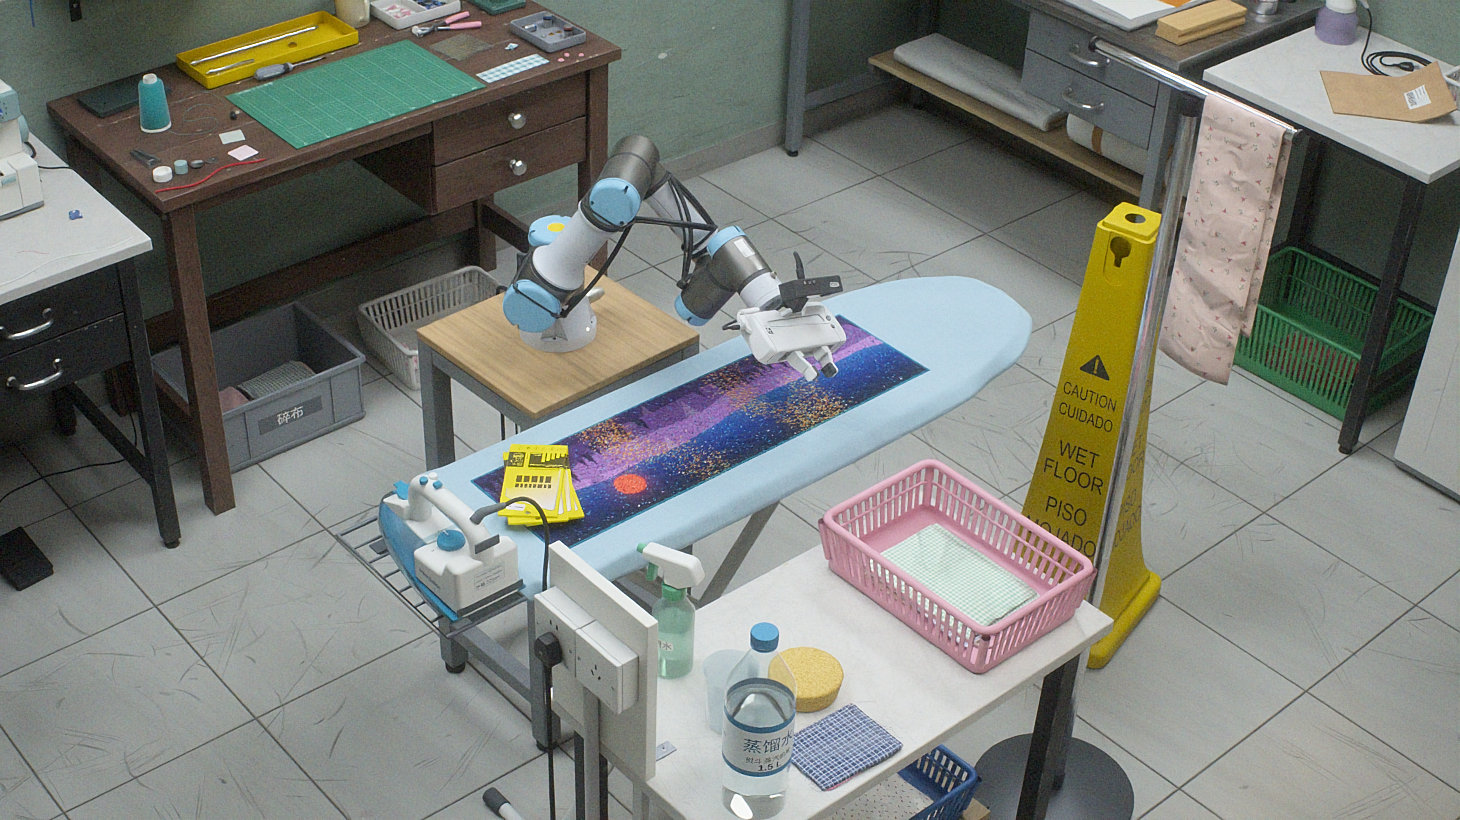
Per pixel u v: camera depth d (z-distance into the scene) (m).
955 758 3.049
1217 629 3.825
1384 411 4.479
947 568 2.817
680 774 2.490
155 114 3.712
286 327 4.399
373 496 4.079
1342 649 3.785
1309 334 4.394
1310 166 4.649
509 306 2.979
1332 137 3.990
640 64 4.938
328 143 3.710
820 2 5.280
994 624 2.727
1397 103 4.091
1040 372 4.557
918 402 3.055
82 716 3.499
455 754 3.471
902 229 5.088
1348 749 3.552
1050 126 5.065
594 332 3.187
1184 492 4.193
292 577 3.853
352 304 4.675
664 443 2.945
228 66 3.956
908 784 3.107
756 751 2.343
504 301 2.976
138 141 3.700
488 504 2.808
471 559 2.562
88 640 3.670
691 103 5.135
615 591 2.363
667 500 2.831
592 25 4.761
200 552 3.903
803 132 5.496
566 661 2.436
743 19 5.110
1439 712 3.639
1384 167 3.955
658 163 2.955
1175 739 3.565
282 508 4.032
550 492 2.795
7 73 3.744
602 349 3.166
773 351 2.771
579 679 2.428
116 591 3.792
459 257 4.839
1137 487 3.689
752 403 3.040
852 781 2.490
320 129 3.751
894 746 2.530
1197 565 3.988
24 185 3.504
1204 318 2.715
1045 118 5.041
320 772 3.417
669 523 2.785
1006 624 2.610
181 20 3.964
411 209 4.659
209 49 4.009
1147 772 3.493
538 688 3.389
